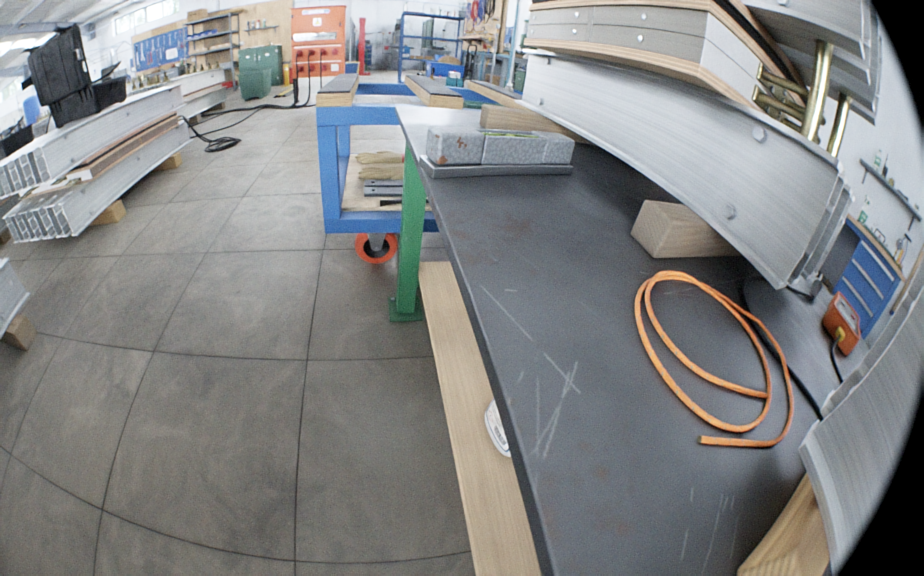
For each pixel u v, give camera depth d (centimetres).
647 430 10.6
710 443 9.1
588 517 8.0
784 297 18.5
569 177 35.3
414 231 75.5
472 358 62.4
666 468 8.9
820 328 13.9
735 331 15.1
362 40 681.8
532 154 32.8
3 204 101.8
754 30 11.0
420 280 81.2
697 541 5.6
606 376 13.2
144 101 143.7
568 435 10.9
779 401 9.6
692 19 13.1
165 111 170.4
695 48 14.1
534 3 36.4
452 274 83.7
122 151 126.9
